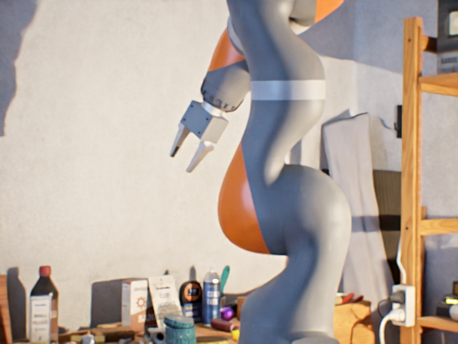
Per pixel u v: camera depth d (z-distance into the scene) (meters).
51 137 2.175
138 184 2.379
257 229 1.350
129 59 2.355
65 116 2.202
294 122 1.333
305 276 1.336
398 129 2.901
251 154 1.351
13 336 2.102
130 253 2.356
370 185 2.822
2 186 2.079
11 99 2.095
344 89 3.039
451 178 2.752
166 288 2.243
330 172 2.884
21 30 2.115
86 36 2.250
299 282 1.337
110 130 2.308
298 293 1.333
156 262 2.424
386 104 2.969
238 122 2.658
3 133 2.080
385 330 2.617
